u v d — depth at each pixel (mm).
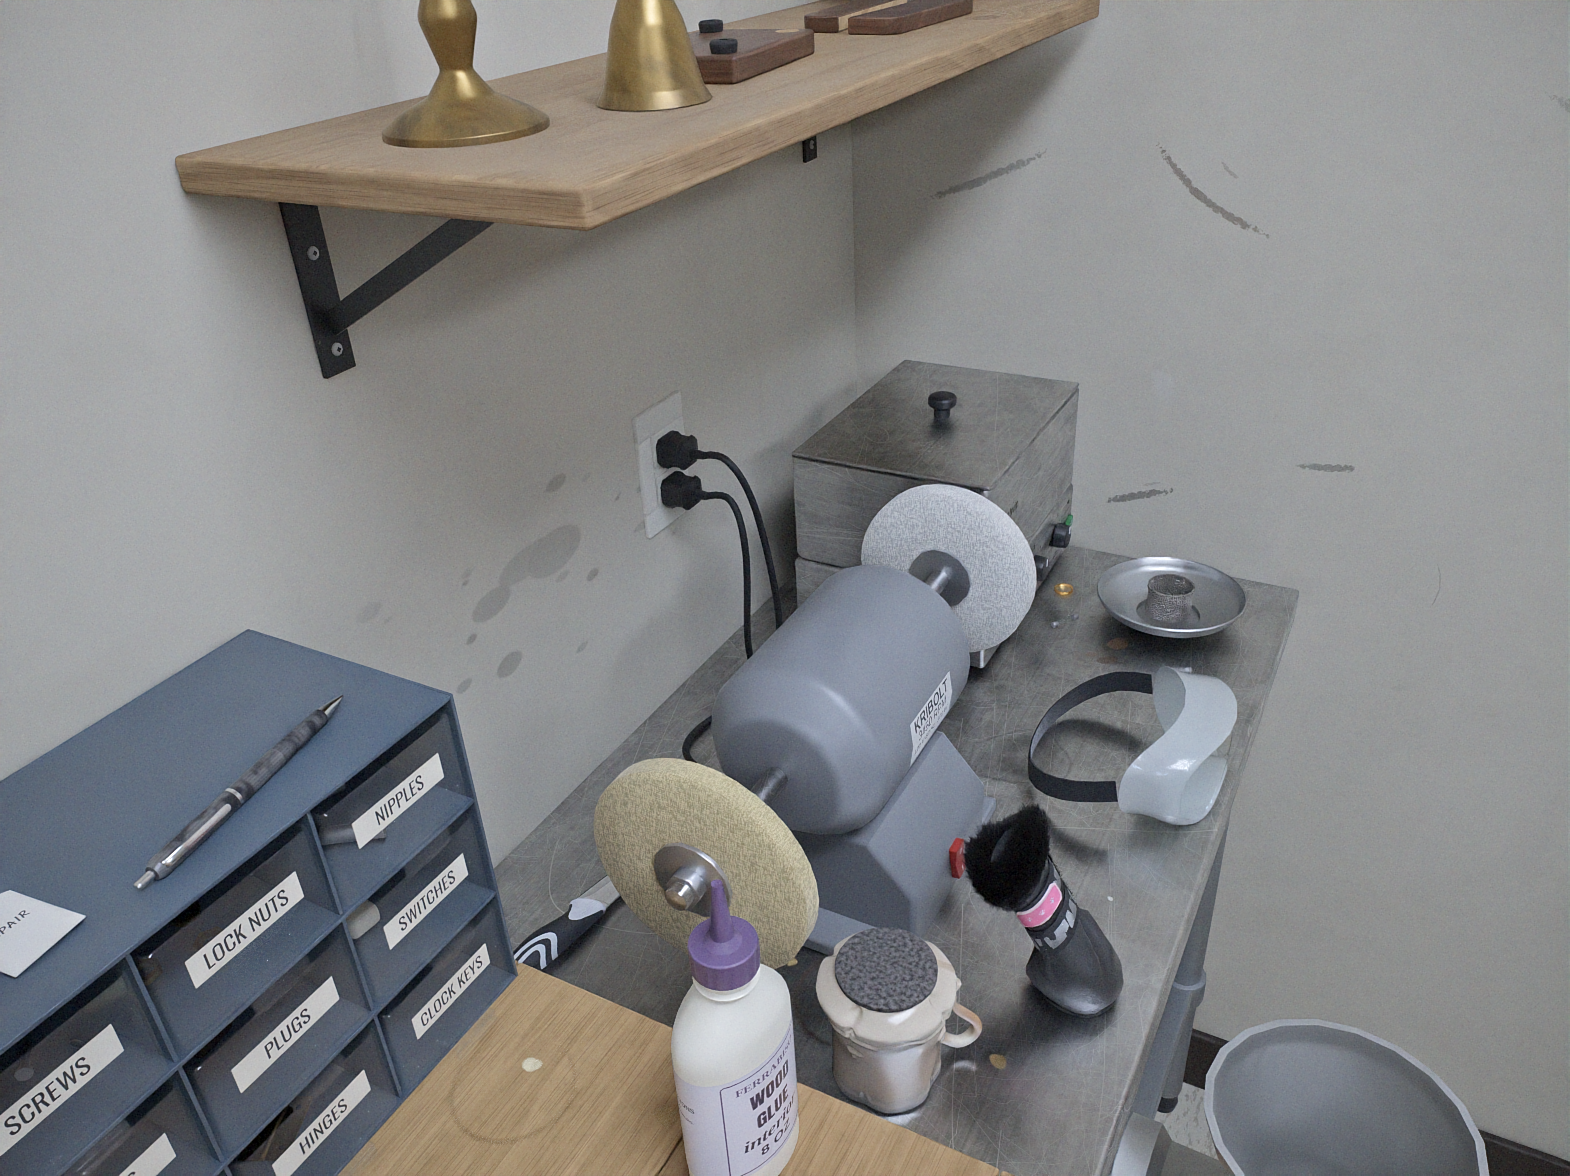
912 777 892
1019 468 1112
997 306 1282
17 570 590
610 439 1002
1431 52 996
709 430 1139
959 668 881
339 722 612
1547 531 1127
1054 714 1077
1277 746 1370
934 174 1247
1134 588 1253
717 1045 549
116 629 643
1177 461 1267
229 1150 562
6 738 603
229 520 691
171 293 632
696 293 1071
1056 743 1060
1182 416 1242
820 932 870
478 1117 653
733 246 1109
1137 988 828
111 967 503
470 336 833
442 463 834
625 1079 669
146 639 660
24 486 585
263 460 704
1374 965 1446
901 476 1088
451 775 663
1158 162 1137
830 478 1126
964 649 886
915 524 998
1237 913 1508
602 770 1060
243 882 616
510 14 804
